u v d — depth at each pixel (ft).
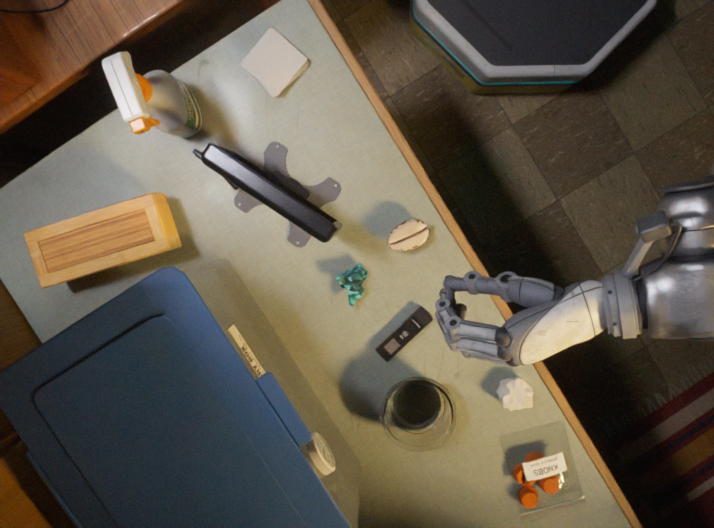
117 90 2.274
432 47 5.104
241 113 2.996
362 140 2.995
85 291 3.085
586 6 4.507
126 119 2.278
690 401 5.586
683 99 5.375
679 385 5.592
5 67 2.742
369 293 3.059
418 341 3.074
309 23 2.954
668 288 1.866
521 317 1.959
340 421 3.117
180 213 3.043
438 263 3.039
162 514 2.339
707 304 1.813
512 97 5.404
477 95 5.408
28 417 2.324
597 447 5.656
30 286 3.089
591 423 5.637
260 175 2.507
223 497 2.328
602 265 5.513
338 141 2.998
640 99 5.383
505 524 3.146
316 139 2.999
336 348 3.085
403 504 3.147
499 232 5.506
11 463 2.476
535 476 3.032
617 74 5.369
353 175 3.011
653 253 5.495
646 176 5.439
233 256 3.056
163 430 2.310
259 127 3.000
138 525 2.345
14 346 2.922
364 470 3.136
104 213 2.814
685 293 1.839
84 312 3.094
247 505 2.329
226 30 3.940
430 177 5.476
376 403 3.105
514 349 1.973
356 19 5.373
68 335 2.293
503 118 5.420
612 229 5.484
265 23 2.957
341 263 3.049
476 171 5.464
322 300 3.066
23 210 3.057
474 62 4.583
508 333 1.961
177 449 2.315
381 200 3.018
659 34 5.332
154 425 2.309
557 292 1.980
